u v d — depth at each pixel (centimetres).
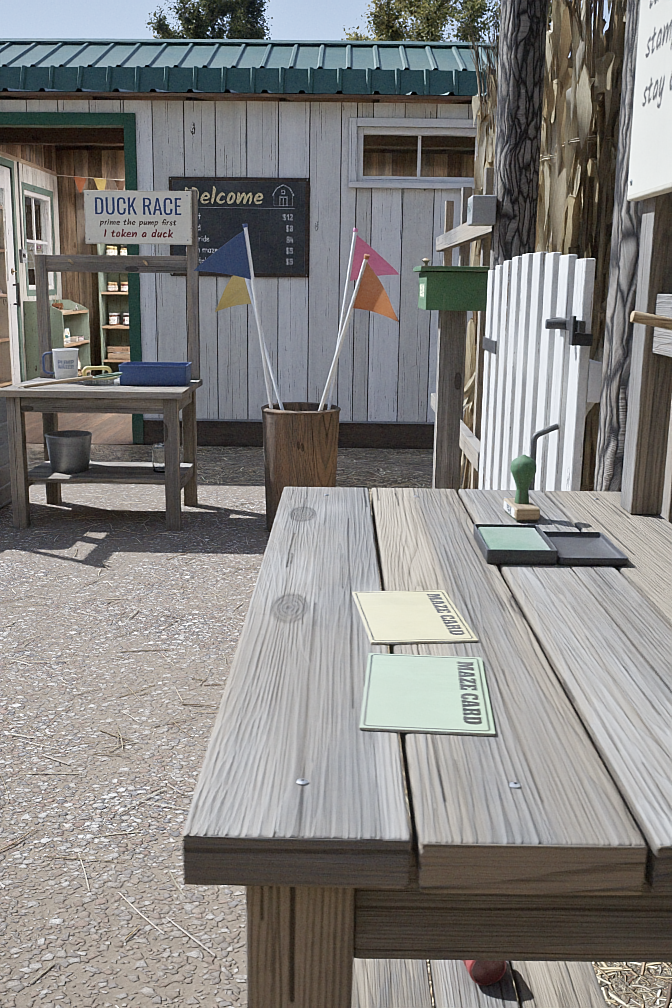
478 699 66.6
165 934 165.4
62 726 242.8
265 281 643.4
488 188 358.0
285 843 50.2
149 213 456.0
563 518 120.3
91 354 1037.2
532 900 54.9
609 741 61.1
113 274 1017.5
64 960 158.5
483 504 127.5
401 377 656.3
